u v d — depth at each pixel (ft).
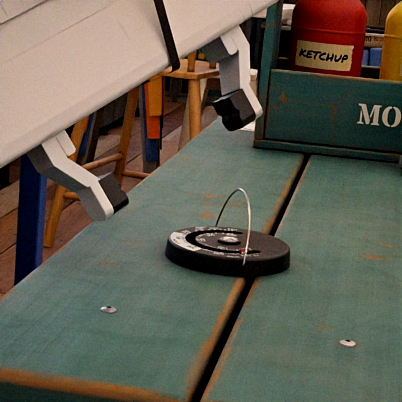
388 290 1.708
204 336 1.426
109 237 1.871
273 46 2.871
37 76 1.603
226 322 1.520
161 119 14.726
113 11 1.681
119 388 1.237
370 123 2.843
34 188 3.913
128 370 1.287
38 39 1.621
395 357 1.413
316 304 1.604
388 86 2.818
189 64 10.108
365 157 2.862
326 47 2.915
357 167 2.749
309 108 2.853
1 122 1.566
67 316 1.455
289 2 22.863
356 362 1.382
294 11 2.977
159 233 1.928
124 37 1.684
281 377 1.309
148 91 13.759
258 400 1.234
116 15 1.682
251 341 1.423
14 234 11.024
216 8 1.776
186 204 2.170
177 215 2.072
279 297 1.622
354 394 1.277
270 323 1.501
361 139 2.854
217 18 1.774
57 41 1.627
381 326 1.531
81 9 1.662
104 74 1.658
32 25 1.618
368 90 2.826
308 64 2.939
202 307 1.543
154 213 2.072
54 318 1.443
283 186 2.432
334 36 2.910
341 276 1.762
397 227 2.138
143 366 1.304
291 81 2.844
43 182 3.940
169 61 1.723
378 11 22.600
